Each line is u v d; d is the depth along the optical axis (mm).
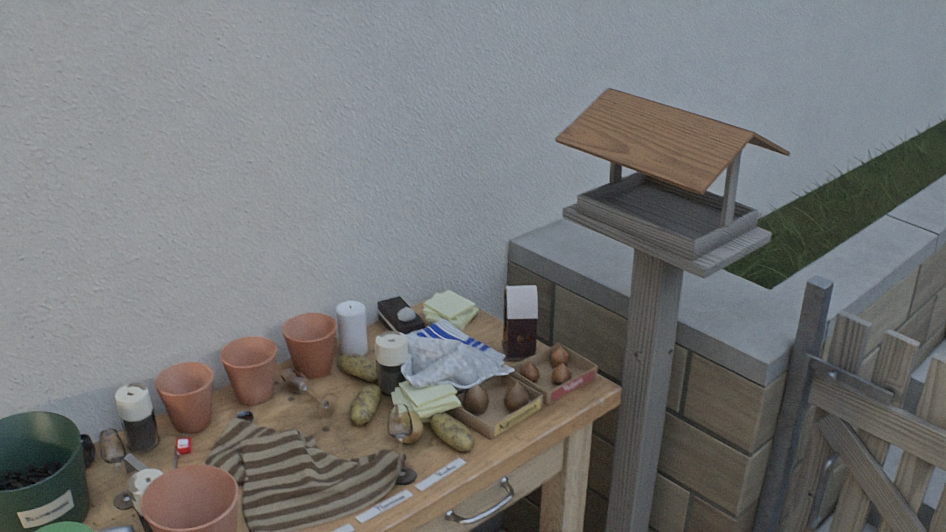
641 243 1529
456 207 1948
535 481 1667
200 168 1490
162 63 1373
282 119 1568
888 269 1986
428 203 1887
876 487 1636
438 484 1431
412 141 1796
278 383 1672
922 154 3557
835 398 1651
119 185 1397
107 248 1421
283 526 1335
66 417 1350
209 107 1460
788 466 1806
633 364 1724
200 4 1380
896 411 1557
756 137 1418
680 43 2298
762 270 2621
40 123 1267
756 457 1771
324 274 1762
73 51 1263
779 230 2805
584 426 1695
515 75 1927
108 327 1471
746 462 1763
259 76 1505
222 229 1564
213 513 1290
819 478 1760
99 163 1359
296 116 1586
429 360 1629
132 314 1496
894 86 3415
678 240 1472
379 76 1681
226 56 1447
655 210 1617
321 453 1468
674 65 2313
